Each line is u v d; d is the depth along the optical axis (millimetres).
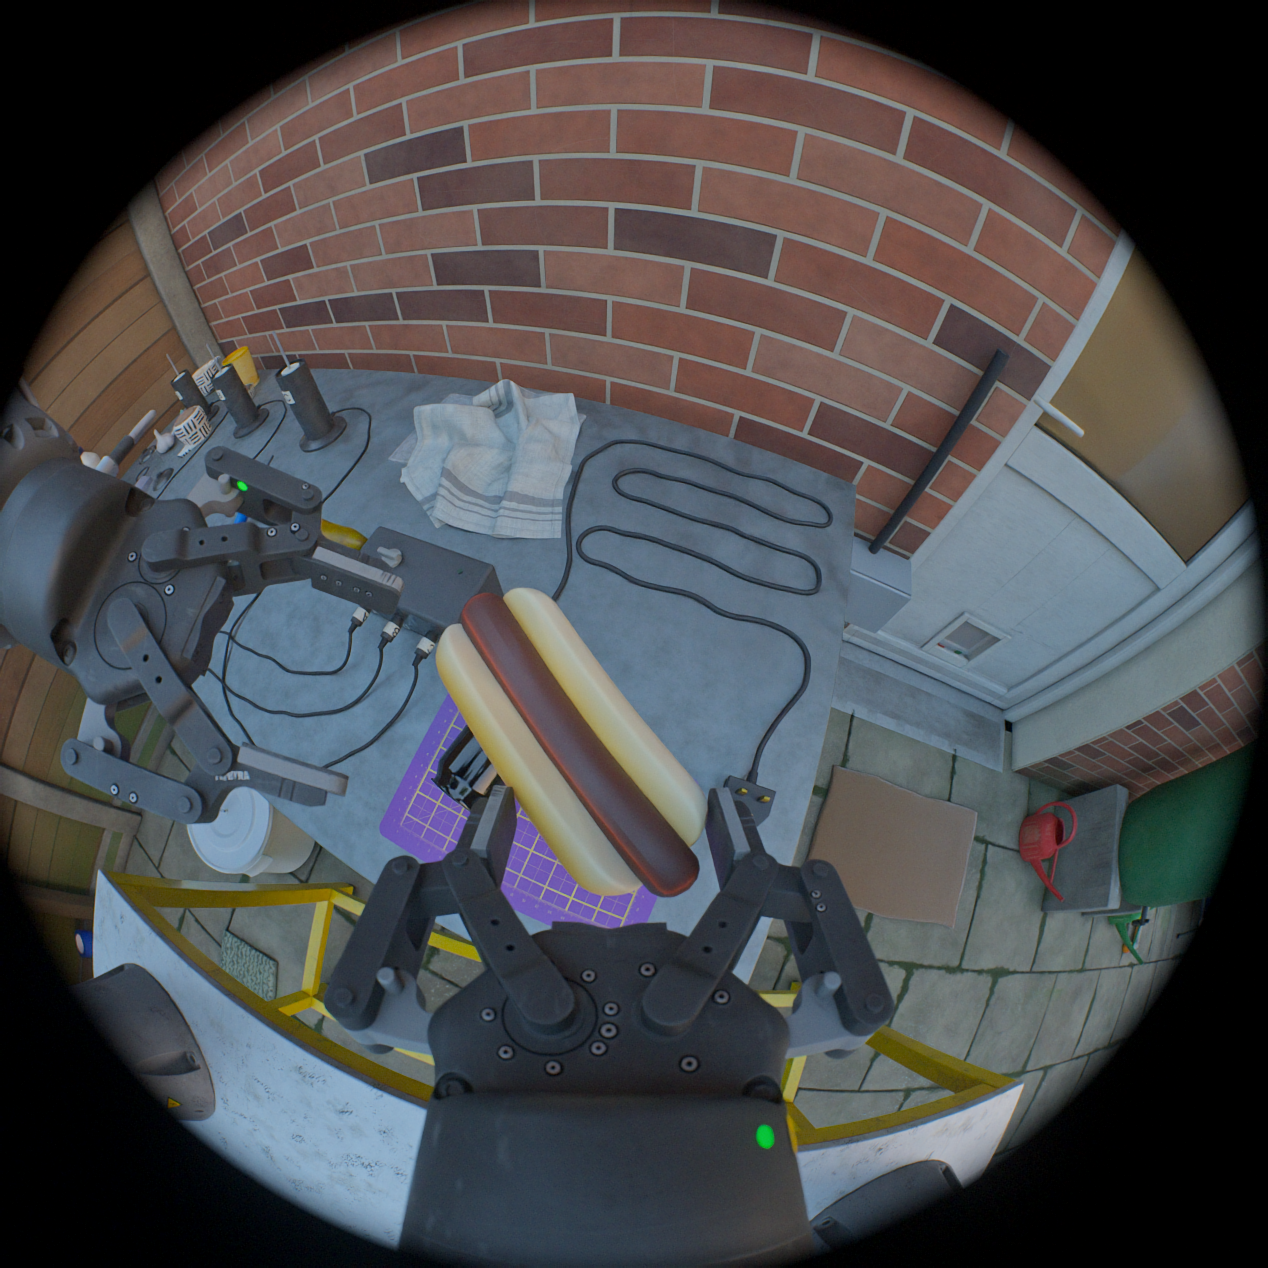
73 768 58
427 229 475
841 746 1217
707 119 255
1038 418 519
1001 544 794
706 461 605
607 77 223
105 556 81
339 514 552
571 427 613
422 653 418
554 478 559
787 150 262
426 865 121
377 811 377
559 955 91
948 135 148
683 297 494
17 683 424
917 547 682
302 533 133
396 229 478
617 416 650
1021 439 565
